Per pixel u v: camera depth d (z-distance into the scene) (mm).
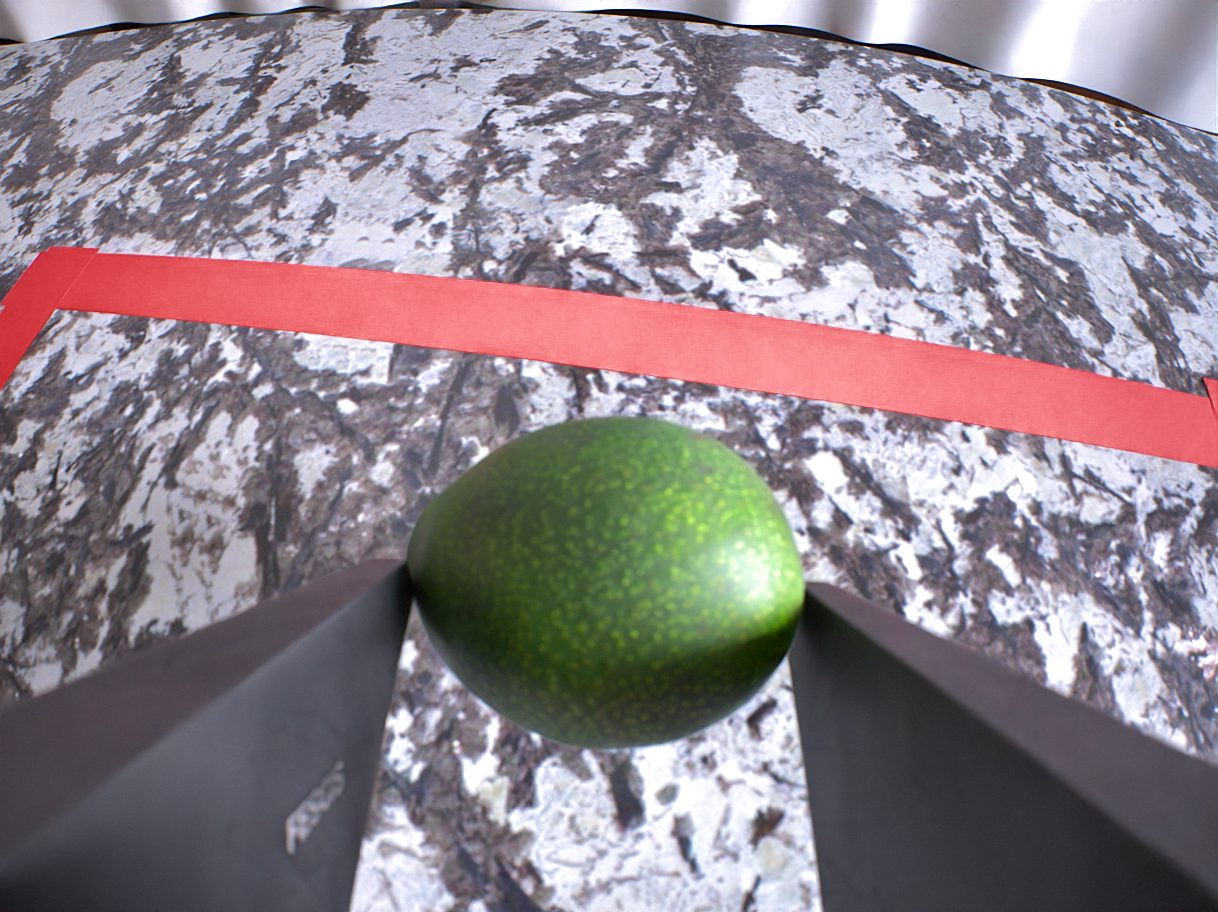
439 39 368
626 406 230
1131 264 276
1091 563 199
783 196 289
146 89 357
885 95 339
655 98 330
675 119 320
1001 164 310
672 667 95
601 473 103
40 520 206
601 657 95
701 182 293
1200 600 191
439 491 213
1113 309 259
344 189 293
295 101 336
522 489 106
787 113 325
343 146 311
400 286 259
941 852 63
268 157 309
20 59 405
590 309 253
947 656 80
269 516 208
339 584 101
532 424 226
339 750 87
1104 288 266
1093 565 199
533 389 234
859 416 229
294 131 320
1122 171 316
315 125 322
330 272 264
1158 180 315
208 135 323
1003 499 212
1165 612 190
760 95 334
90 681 54
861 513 210
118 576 196
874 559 201
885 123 324
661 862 159
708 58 354
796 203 287
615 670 95
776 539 102
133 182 304
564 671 97
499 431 225
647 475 102
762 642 100
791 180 295
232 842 56
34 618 187
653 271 263
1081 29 334
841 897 86
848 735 92
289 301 256
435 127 317
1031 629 189
